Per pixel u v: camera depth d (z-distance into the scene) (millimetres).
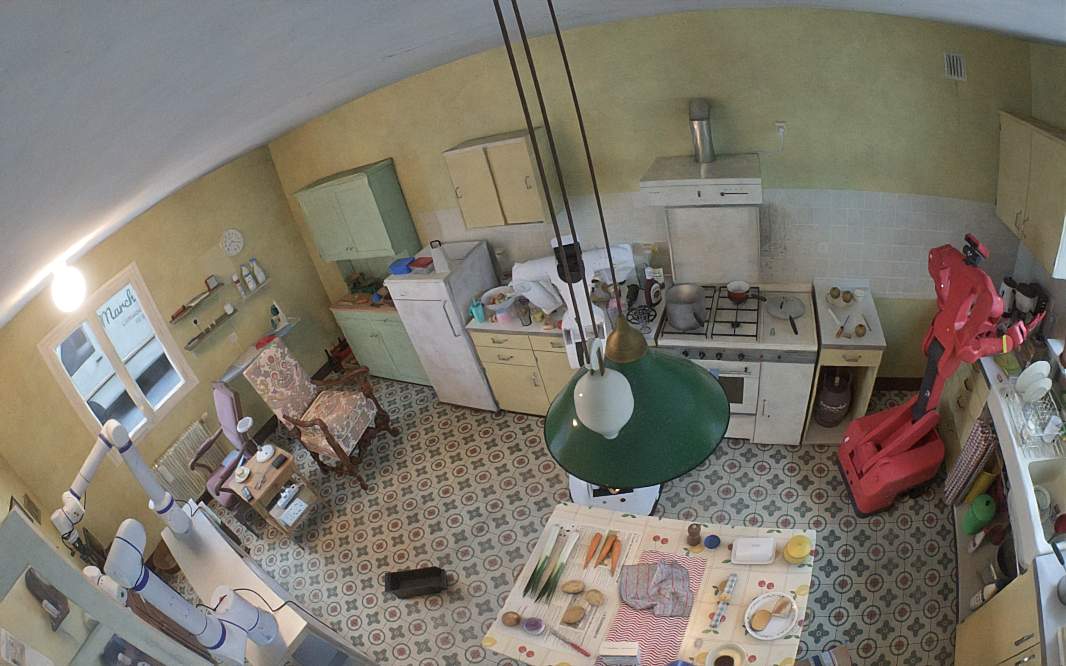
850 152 1942
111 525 2067
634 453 682
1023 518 771
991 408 1291
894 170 1852
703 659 1064
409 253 3515
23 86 113
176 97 467
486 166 2661
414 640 1954
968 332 1243
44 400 1673
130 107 356
